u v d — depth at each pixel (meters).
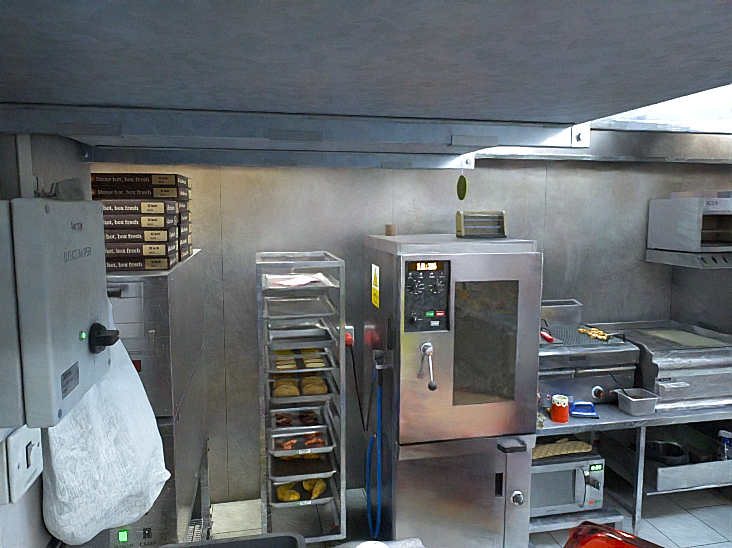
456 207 3.231
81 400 0.785
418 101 0.586
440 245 2.261
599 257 3.464
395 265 2.243
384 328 2.472
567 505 2.748
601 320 3.517
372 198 3.120
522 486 2.440
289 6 0.308
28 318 0.513
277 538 1.255
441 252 2.265
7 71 0.462
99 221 0.689
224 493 3.128
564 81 0.493
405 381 2.229
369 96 0.559
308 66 0.439
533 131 0.754
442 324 2.263
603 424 2.654
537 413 2.613
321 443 2.637
